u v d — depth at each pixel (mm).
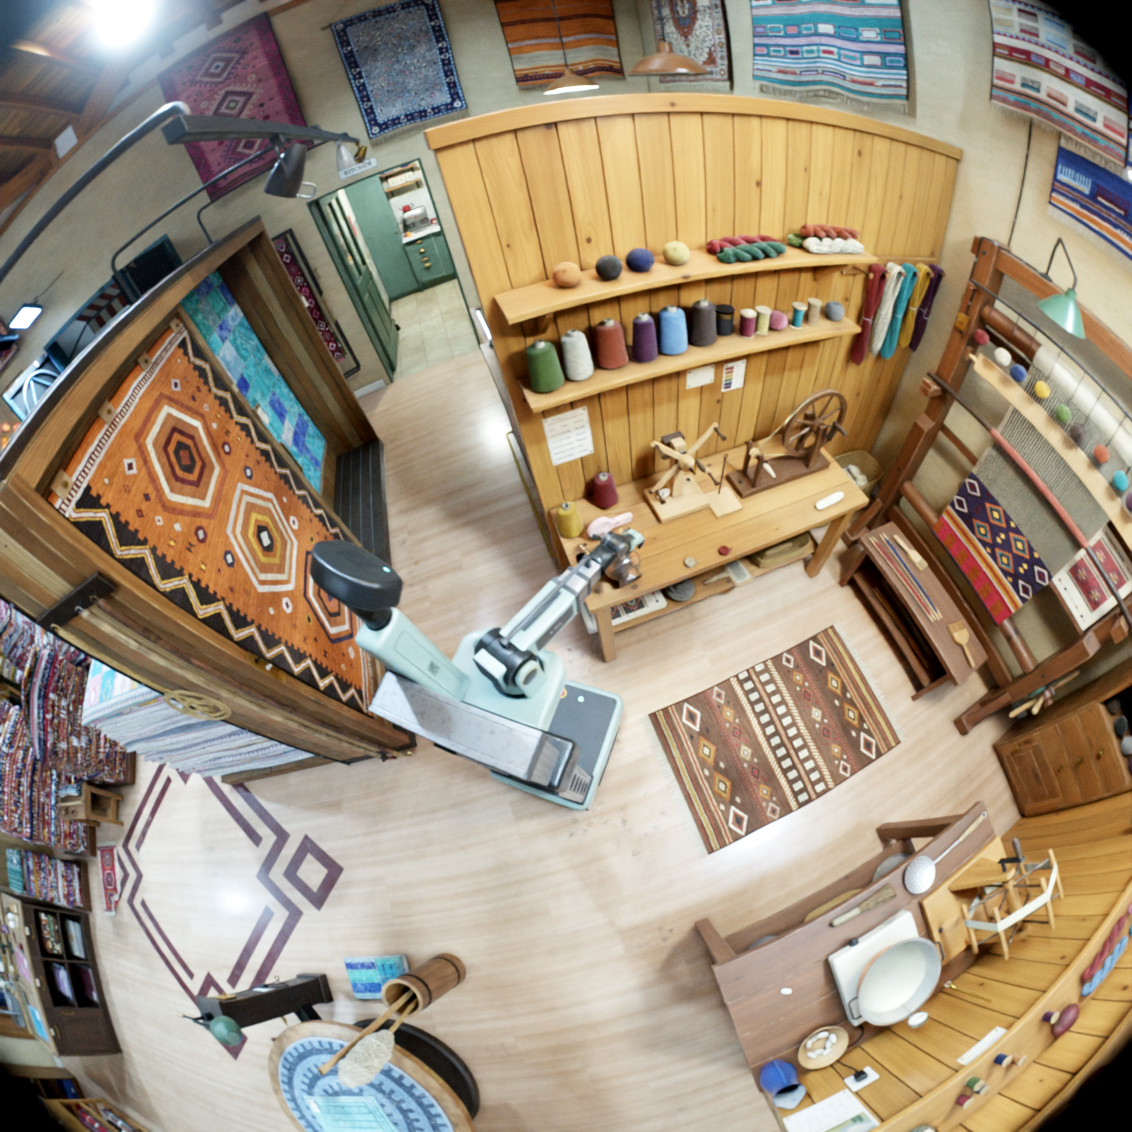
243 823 2090
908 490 1956
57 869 1529
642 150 897
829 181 1004
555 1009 1397
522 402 1538
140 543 925
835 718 1919
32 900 1274
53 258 1624
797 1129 356
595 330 1378
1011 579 1355
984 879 684
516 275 1151
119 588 769
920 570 1794
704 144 894
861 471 2457
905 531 2132
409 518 3186
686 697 2160
